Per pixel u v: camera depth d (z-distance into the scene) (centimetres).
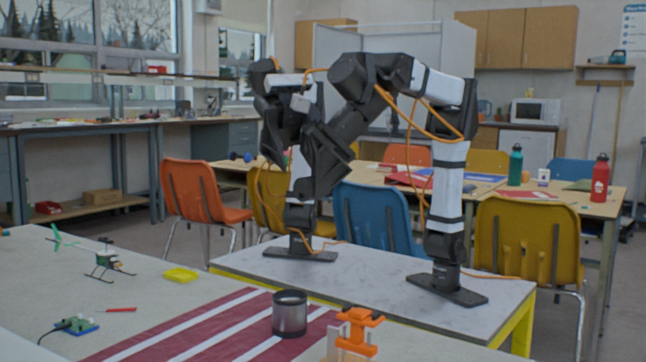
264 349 87.0
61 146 441.9
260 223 292.2
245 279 130.3
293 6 691.5
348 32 577.9
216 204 292.8
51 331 88.9
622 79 533.1
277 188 267.5
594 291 328.3
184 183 294.0
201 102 572.0
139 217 488.4
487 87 605.9
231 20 609.3
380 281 124.8
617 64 523.2
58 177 442.7
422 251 252.0
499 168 377.6
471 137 110.1
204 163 283.2
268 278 125.5
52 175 438.0
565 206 196.1
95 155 470.1
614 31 531.3
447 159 110.8
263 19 657.0
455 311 108.4
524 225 204.2
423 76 98.4
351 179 298.4
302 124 103.5
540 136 525.5
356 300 113.0
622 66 512.8
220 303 105.3
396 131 491.6
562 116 540.0
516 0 576.9
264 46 671.0
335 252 143.2
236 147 545.6
